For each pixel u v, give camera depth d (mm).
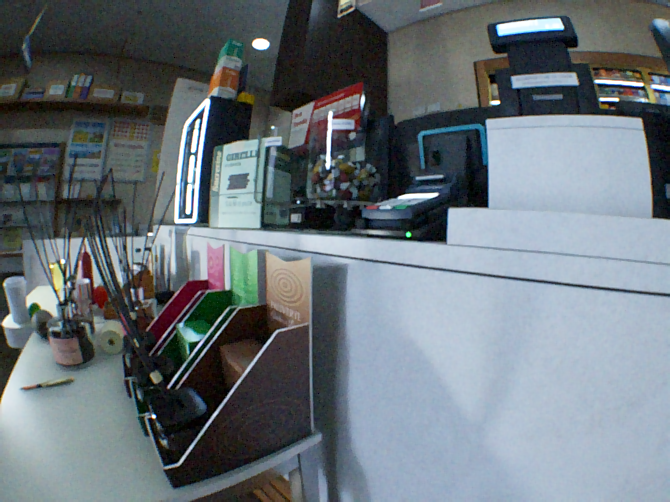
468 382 224
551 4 1123
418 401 259
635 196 188
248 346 303
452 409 233
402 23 2026
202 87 1412
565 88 243
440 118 668
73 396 218
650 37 596
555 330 173
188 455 180
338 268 332
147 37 1725
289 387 274
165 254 827
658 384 96
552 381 170
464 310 229
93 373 299
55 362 267
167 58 2243
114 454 165
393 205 332
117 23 1293
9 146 950
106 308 579
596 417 135
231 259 410
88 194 1862
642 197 181
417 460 256
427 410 251
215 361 300
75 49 1279
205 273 670
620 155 196
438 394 244
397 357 278
